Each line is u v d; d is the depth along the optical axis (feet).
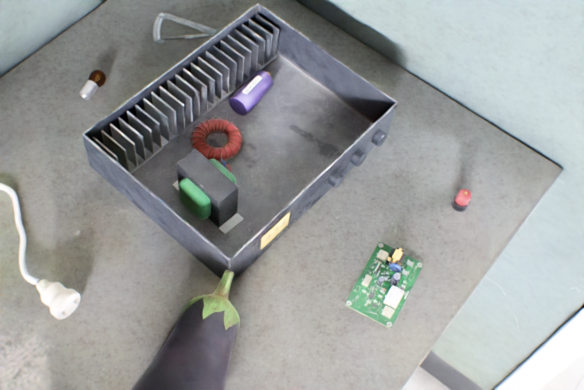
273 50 3.555
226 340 2.663
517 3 2.981
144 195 2.970
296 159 3.304
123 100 3.403
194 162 3.003
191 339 2.602
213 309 2.679
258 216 3.145
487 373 5.191
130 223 3.092
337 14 3.695
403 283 3.038
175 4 3.722
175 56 3.556
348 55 3.644
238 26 3.442
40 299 2.896
